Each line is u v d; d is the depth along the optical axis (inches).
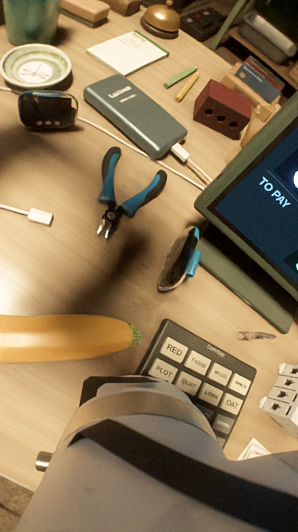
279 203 8.36
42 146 10.60
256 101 15.65
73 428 3.47
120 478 2.10
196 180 13.13
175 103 14.11
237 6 52.35
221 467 2.43
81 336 8.00
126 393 4.09
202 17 66.06
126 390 4.22
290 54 59.64
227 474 2.11
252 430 10.98
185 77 15.15
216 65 16.91
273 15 101.06
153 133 11.74
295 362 12.81
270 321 12.38
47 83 10.40
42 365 8.69
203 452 2.81
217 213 9.49
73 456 2.59
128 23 14.93
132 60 13.53
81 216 10.54
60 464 2.53
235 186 8.59
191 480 2.04
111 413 3.47
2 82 10.54
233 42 74.46
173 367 9.63
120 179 11.58
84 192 10.83
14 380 8.20
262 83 14.91
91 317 8.63
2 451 7.34
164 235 11.70
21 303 8.94
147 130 11.66
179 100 14.07
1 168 9.72
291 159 7.30
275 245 9.39
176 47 15.87
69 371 8.99
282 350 12.65
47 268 9.59
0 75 10.58
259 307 12.13
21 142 10.28
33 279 9.30
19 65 10.69
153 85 13.90
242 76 15.20
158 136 11.80
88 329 8.16
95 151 11.47
